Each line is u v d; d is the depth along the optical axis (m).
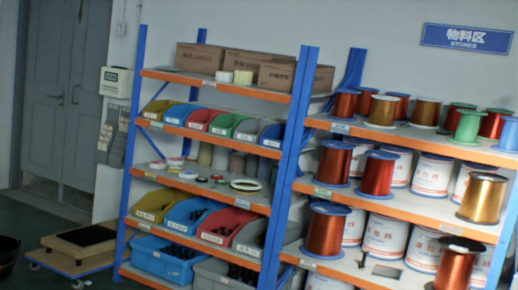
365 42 3.189
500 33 2.808
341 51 3.269
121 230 3.636
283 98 2.909
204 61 3.420
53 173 4.995
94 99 4.614
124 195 3.580
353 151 3.091
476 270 2.822
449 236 2.790
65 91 4.775
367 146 3.085
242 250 3.228
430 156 2.880
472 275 2.833
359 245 3.227
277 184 2.996
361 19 3.182
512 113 2.719
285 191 2.977
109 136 4.250
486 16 2.850
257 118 3.264
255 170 3.565
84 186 4.814
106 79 4.082
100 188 4.434
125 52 4.111
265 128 3.105
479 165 2.807
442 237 2.766
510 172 2.892
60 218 4.683
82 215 4.797
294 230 3.338
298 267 3.612
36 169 5.106
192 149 3.918
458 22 2.922
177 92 3.918
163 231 3.453
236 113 3.495
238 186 3.214
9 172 5.227
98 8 4.457
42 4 4.776
